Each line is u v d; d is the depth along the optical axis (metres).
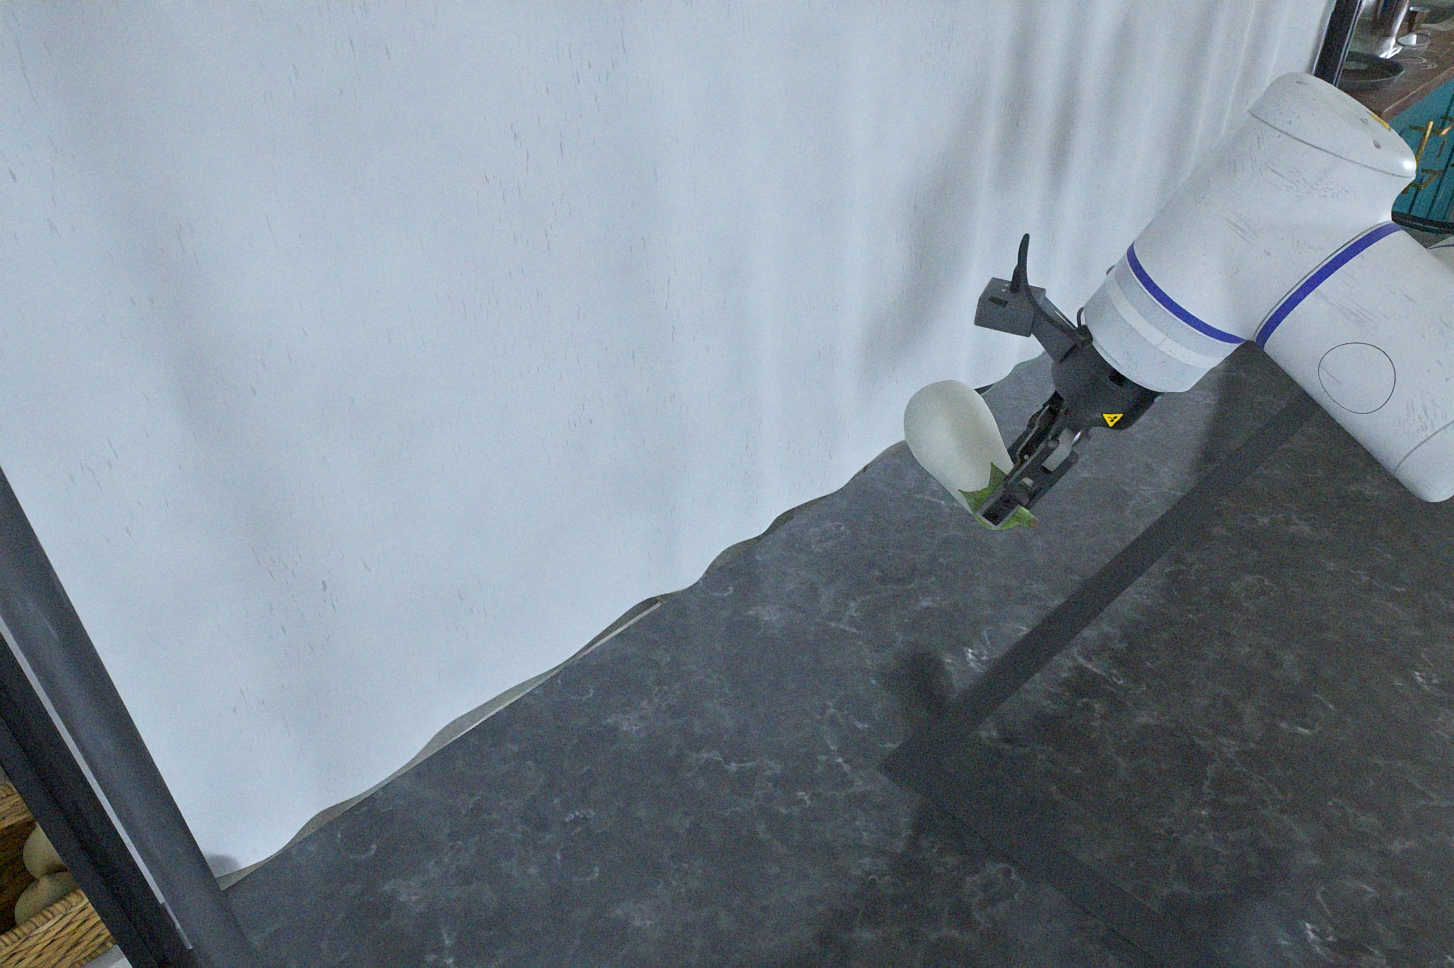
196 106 0.521
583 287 0.761
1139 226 1.428
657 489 0.905
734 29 0.753
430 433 0.712
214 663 0.660
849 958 0.679
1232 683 0.869
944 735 0.829
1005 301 0.743
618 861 0.742
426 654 0.801
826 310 0.970
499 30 0.625
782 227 0.893
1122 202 1.339
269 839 0.745
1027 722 0.839
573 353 0.778
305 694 0.720
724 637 0.926
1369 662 0.885
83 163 0.498
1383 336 0.582
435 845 0.756
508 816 0.775
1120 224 1.363
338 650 0.722
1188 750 0.813
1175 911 0.702
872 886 0.722
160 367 0.562
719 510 0.992
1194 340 0.674
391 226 0.627
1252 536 1.027
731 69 0.768
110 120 0.495
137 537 0.590
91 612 0.592
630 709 0.859
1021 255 0.734
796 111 0.844
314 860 0.747
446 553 0.769
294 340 0.611
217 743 0.682
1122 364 0.702
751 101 0.794
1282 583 0.970
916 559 1.009
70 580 0.576
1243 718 0.838
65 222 0.506
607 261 0.768
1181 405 1.230
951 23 0.930
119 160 0.504
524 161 0.676
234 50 0.528
